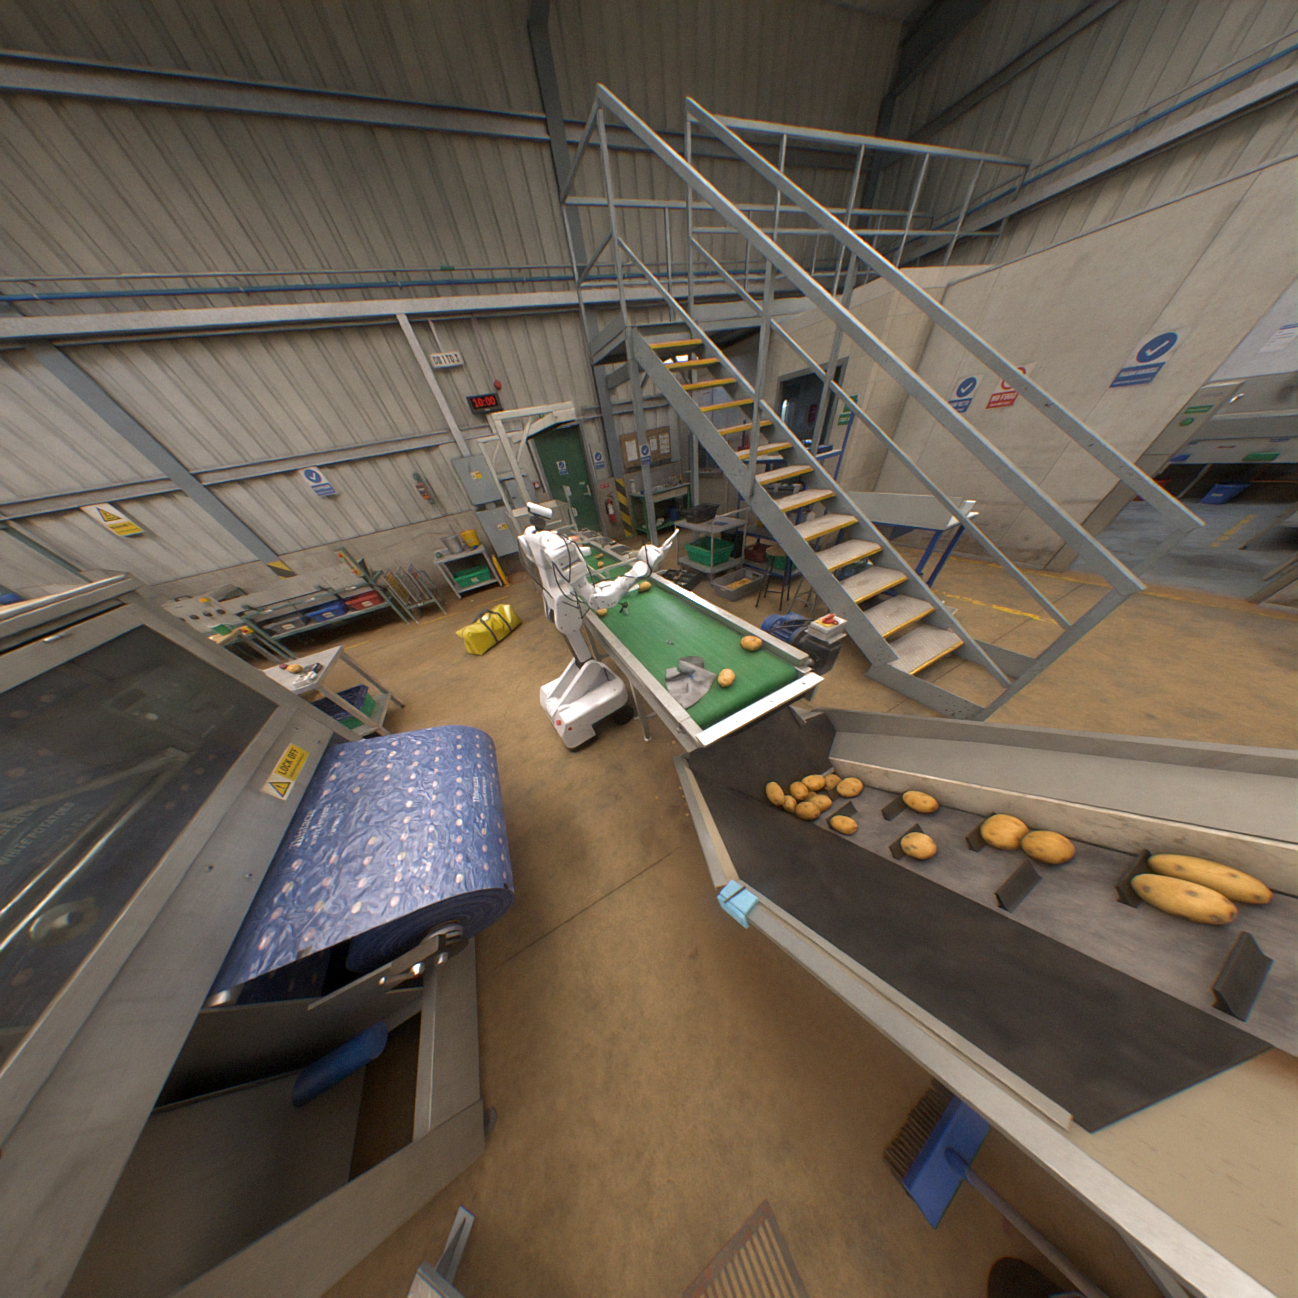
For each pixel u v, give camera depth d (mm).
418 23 2611
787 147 4070
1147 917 539
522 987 1209
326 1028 832
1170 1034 391
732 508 5214
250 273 2841
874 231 3286
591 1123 942
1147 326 2073
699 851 1491
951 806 942
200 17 2262
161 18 2213
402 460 4110
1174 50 2880
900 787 1080
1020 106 3597
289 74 2510
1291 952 443
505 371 4079
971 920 606
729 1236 781
